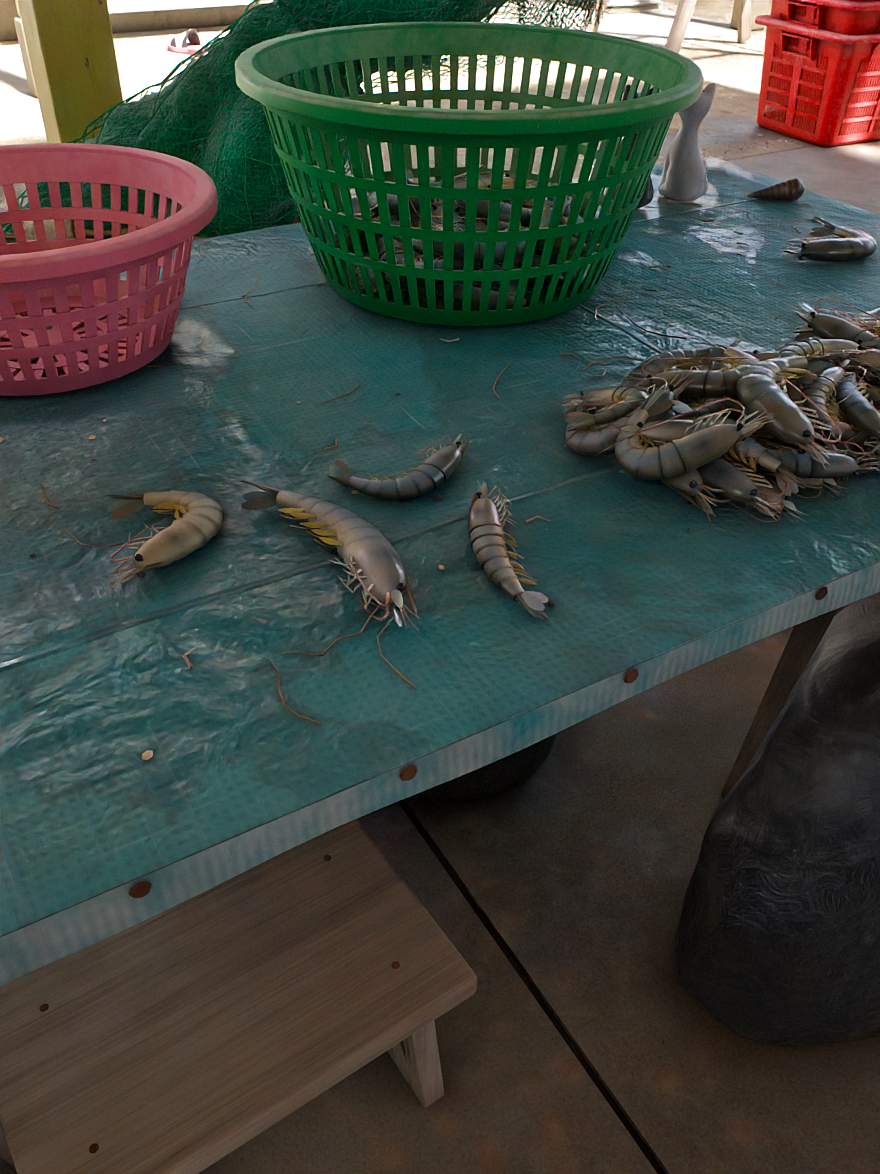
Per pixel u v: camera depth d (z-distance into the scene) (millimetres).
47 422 651
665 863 965
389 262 739
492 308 768
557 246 801
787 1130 770
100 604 504
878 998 755
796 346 682
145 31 4515
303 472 607
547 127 637
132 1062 633
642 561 541
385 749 429
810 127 3111
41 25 1193
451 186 677
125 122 1100
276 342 756
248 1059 635
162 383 699
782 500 573
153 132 1075
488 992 856
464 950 887
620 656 480
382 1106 779
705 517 577
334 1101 781
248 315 796
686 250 935
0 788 408
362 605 507
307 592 515
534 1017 839
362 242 838
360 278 811
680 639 492
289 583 520
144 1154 589
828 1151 758
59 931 370
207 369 718
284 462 617
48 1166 583
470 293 747
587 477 609
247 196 1043
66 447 626
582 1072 803
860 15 2853
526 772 1027
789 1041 797
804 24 2993
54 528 556
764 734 965
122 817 398
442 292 767
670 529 566
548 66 898
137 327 672
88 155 773
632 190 746
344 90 1086
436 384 705
